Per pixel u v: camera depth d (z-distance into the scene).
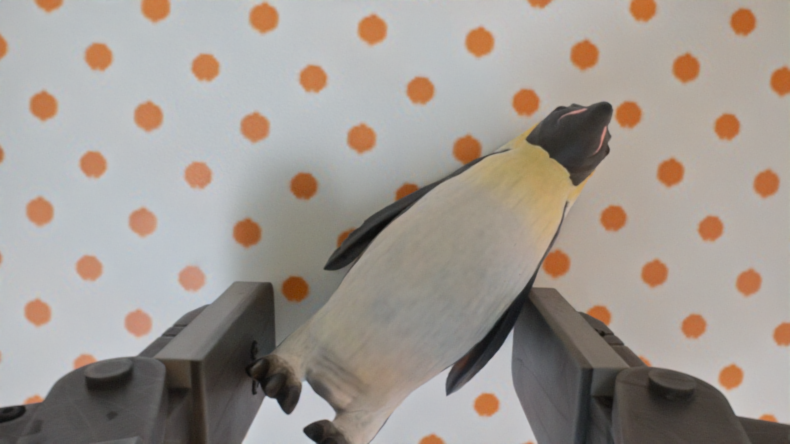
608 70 0.103
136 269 0.105
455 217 0.083
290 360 0.086
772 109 0.104
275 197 0.104
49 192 0.103
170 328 0.083
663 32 0.102
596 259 0.107
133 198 0.103
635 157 0.105
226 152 0.103
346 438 0.082
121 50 0.100
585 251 0.107
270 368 0.081
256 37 0.100
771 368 0.111
